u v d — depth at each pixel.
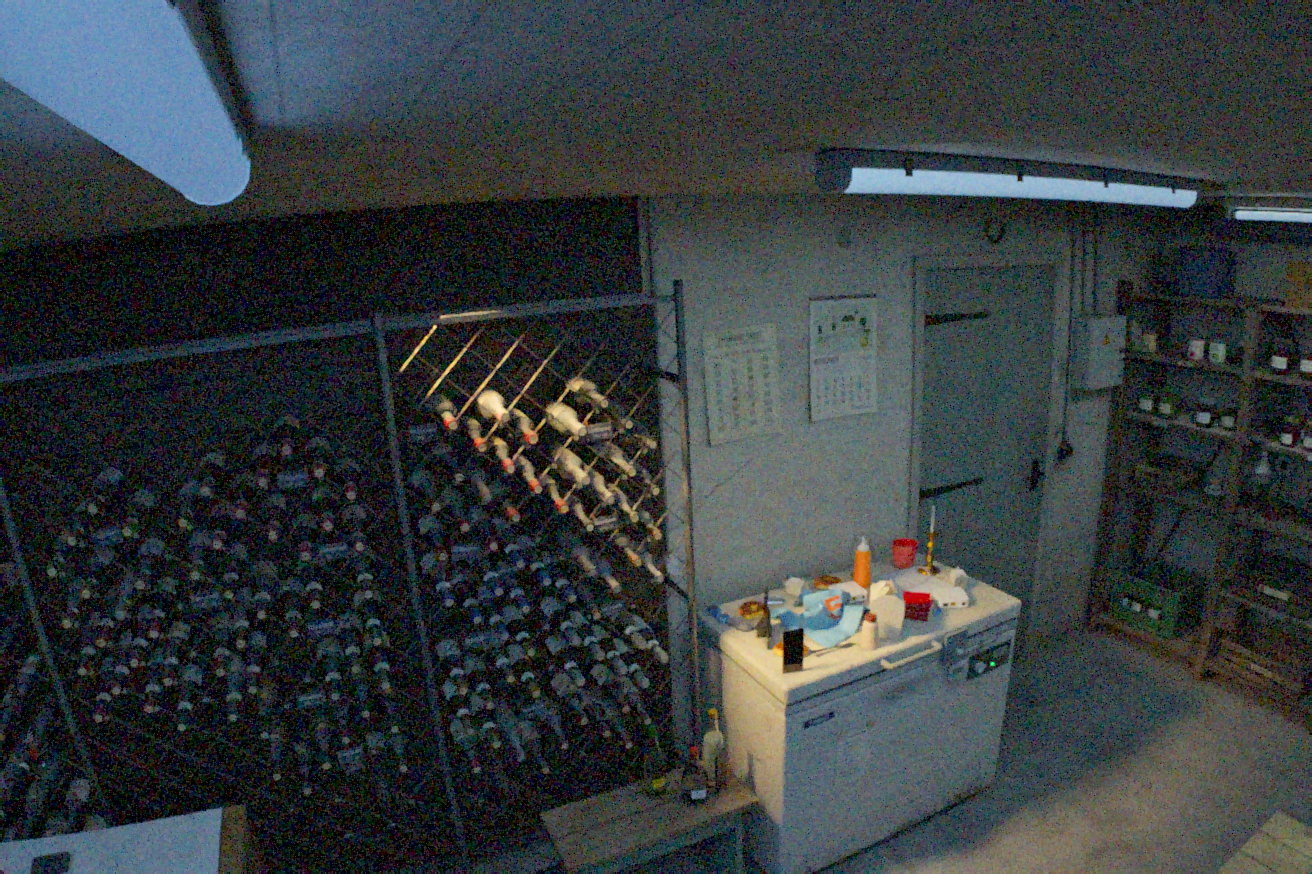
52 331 1.837
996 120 0.957
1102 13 0.446
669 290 2.566
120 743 2.062
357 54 0.512
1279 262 3.074
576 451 2.493
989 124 0.996
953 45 0.563
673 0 0.449
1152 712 3.165
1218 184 1.908
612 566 2.632
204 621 2.112
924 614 2.536
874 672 2.370
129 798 2.098
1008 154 1.387
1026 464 3.497
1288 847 1.599
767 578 2.979
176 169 0.468
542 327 2.364
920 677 2.484
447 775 2.246
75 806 1.845
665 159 1.399
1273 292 3.132
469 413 2.325
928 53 0.593
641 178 1.798
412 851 2.540
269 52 0.474
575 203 2.375
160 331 1.962
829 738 2.364
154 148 0.383
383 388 1.953
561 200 2.355
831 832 2.478
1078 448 3.655
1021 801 2.754
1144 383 3.573
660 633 2.769
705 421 2.723
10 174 0.728
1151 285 3.685
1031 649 3.808
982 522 3.443
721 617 2.644
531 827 2.678
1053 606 3.838
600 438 2.252
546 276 2.386
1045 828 2.588
